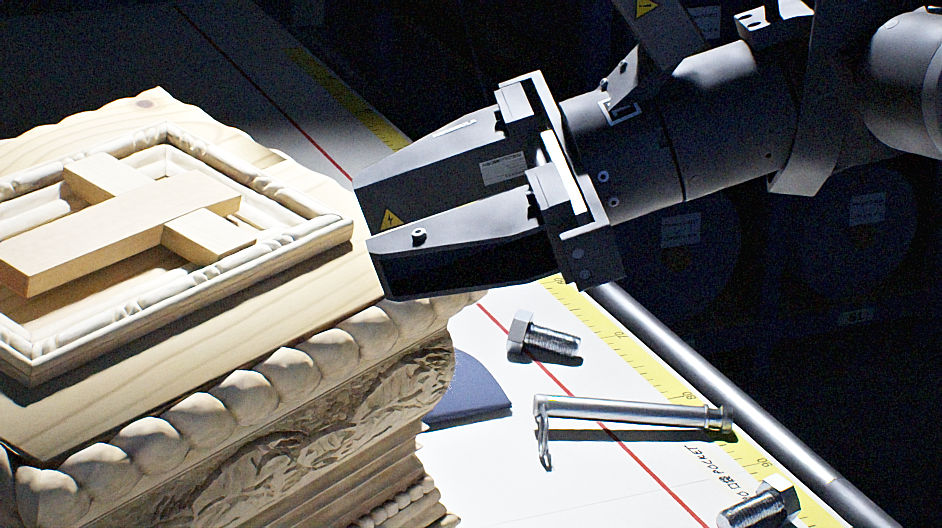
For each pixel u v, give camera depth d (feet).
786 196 10.141
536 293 5.030
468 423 4.399
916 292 10.817
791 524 4.057
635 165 2.671
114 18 6.954
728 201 10.124
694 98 2.672
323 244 3.374
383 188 2.818
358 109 6.200
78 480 2.737
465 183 2.833
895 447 9.977
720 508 4.106
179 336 3.064
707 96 2.670
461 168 2.821
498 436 4.351
